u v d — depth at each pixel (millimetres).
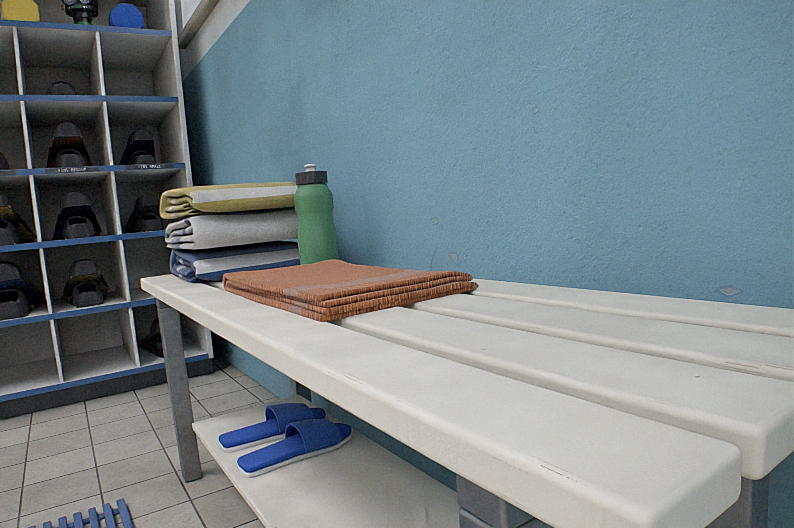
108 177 1733
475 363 355
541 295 543
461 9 711
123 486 1075
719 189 465
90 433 1379
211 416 1449
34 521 952
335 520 690
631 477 184
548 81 608
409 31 814
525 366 321
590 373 296
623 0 516
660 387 265
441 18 748
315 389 371
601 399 273
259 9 1312
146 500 1013
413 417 268
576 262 609
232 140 1620
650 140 514
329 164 1095
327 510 715
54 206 1926
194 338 2007
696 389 257
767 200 433
